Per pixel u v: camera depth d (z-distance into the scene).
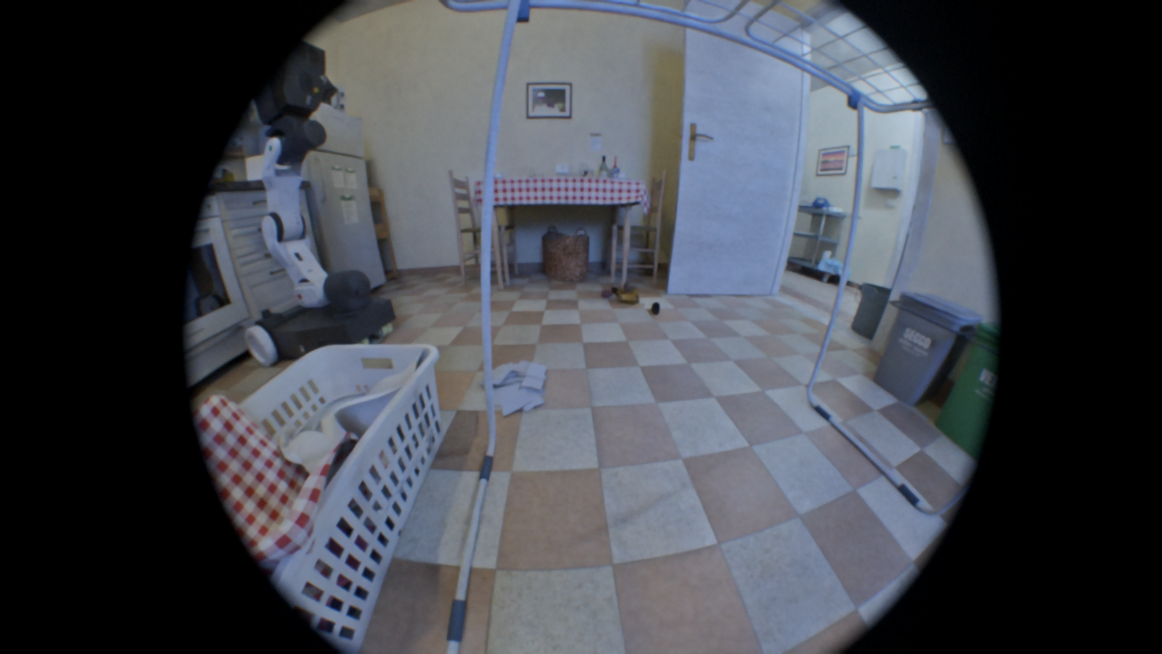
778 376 0.827
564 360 0.926
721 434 0.599
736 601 0.267
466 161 1.926
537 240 2.303
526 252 2.341
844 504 0.373
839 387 0.743
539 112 1.812
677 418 0.659
